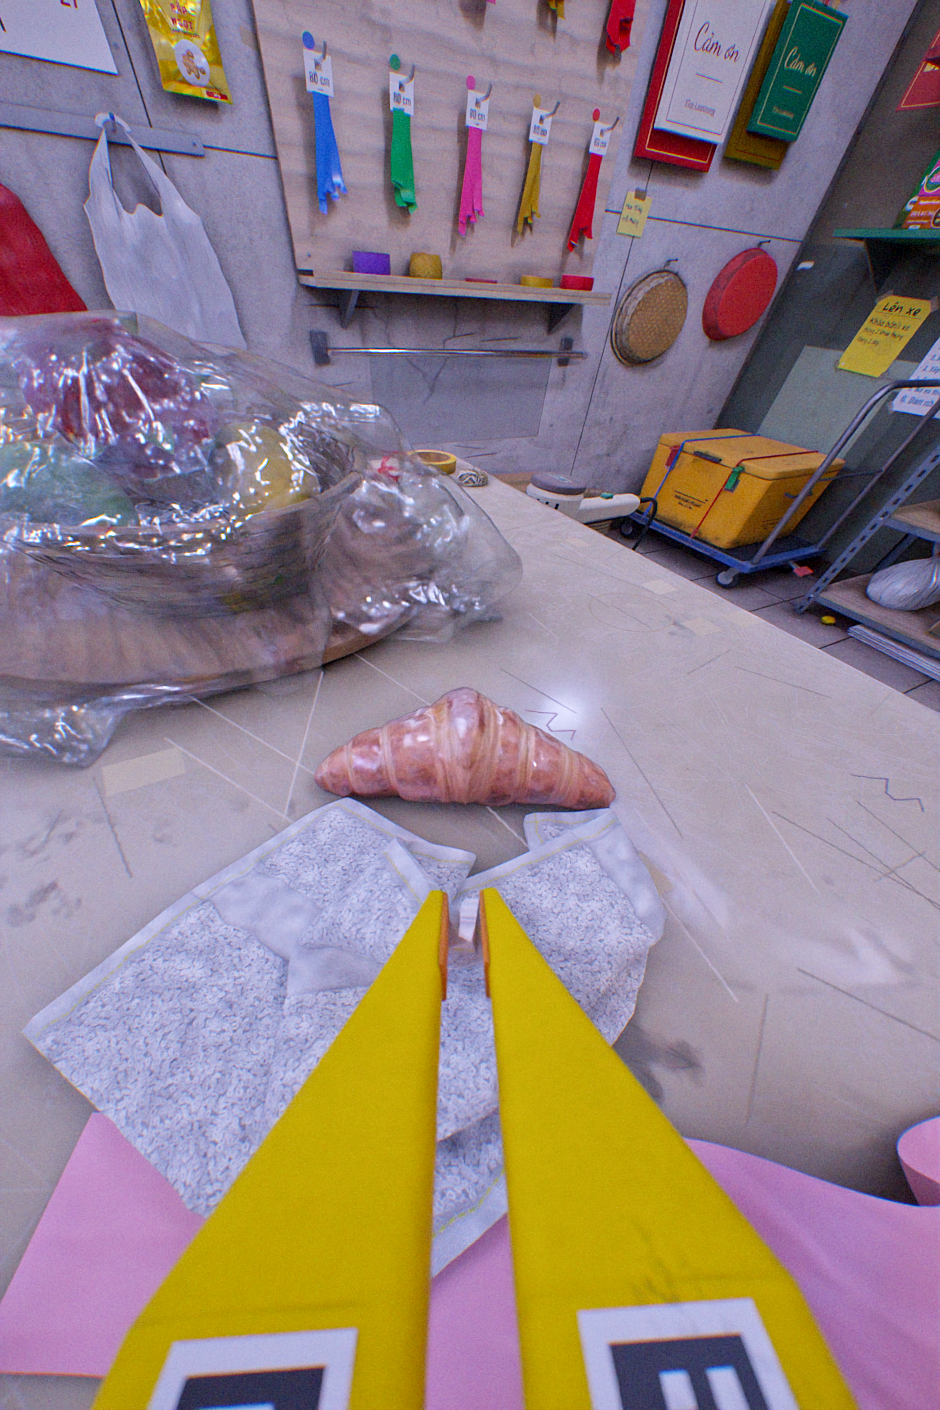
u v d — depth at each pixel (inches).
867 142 58.70
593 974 6.83
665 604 16.74
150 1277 5.11
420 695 12.38
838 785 11.06
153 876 8.41
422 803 9.92
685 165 51.95
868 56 52.89
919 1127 6.35
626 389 72.73
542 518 21.81
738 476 68.59
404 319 52.79
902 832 10.20
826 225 64.76
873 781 11.23
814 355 71.67
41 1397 4.60
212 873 8.52
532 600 16.33
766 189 59.08
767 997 7.63
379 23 36.45
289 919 7.48
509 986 3.83
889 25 51.52
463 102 41.59
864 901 8.97
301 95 37.46
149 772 10.02
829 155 59.25
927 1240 4.52
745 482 68.15
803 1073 6.92
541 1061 3.17
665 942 8.16
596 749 11.39
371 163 41.99
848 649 67.73
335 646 12.15
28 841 8.73
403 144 41.21
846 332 67.62
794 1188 5.24
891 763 11.71
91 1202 5.46
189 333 44.80
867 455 71.51
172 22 32.26
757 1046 7.13
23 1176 5.66
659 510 82.14
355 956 6.75
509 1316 4.73
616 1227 2.29
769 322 74.53
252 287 45.29
